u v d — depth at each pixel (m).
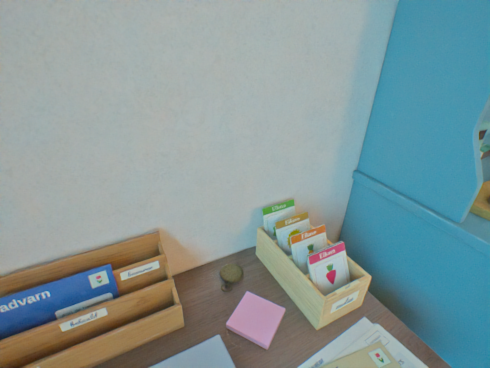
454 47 0.466
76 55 0.345
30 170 0.377
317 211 0.716
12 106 0.338
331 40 0.505
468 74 0.458
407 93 0.550
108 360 0.432
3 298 0.382
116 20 0.347
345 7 0.488
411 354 0.442
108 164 0.421
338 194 0.725
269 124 0.525
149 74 0.392
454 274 0.548
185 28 0.387
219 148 0.498
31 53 0.325
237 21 0.415
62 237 0.439
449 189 0.522
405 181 0.595
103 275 0.436
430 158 0.539
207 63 0.422
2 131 0.345
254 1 0.413
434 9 0.479
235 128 0.495
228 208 0.572
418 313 0.638
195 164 0.490
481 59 0.439
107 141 0.406
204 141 0.478
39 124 0.359
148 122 0.421
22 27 0.311
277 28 0.448
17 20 0.307
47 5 0.313
